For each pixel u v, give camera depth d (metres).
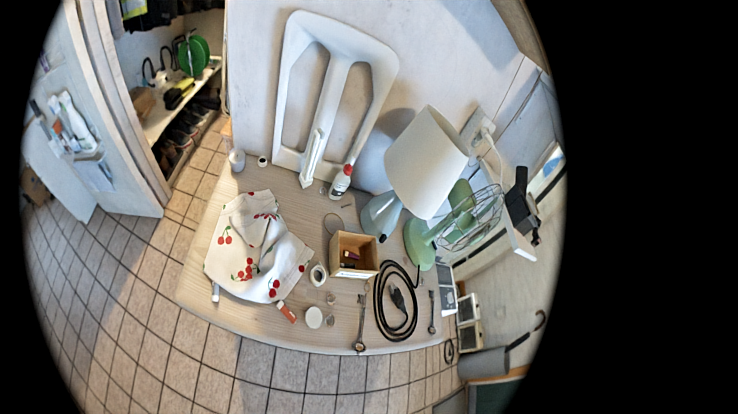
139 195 0.767
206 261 0.318
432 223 0.572
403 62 0.257
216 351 0.691
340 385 0.694
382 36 0.239
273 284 0.329
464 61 0.196
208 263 0.314
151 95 0.936
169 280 0.803
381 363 0.767
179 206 1.053
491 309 0.661
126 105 0.522
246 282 0.301
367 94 0.326
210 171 1.254
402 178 0.273
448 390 0.603
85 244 0.658
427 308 0.346
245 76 0.350
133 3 0.419
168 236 0.930
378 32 0.236
